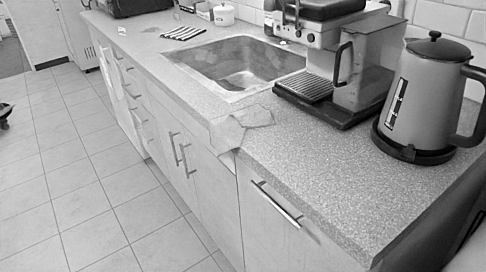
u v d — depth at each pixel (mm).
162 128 1406
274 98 887
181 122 1139
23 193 1893
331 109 767
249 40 1381
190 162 1240
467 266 600
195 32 1416
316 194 574
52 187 1932
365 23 688
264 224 853
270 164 649
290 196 599
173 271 1430
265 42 1294
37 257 1504
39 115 2713
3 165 2138
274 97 892
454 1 768
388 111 644
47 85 3242
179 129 1193
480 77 508
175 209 1741
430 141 602
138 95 1497
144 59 1192
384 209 537
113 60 1676
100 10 1966
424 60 548
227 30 1452
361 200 557
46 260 1489
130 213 1733
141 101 1555
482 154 650
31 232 1637
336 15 684
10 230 1652
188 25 1553
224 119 779
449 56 528
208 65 1355
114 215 1726
